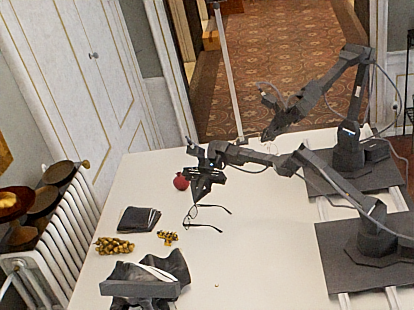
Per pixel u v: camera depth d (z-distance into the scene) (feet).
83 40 8.963
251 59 19.503
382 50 12.206
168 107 12.770
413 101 12.505
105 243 5.663
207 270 5.420
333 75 5.605
